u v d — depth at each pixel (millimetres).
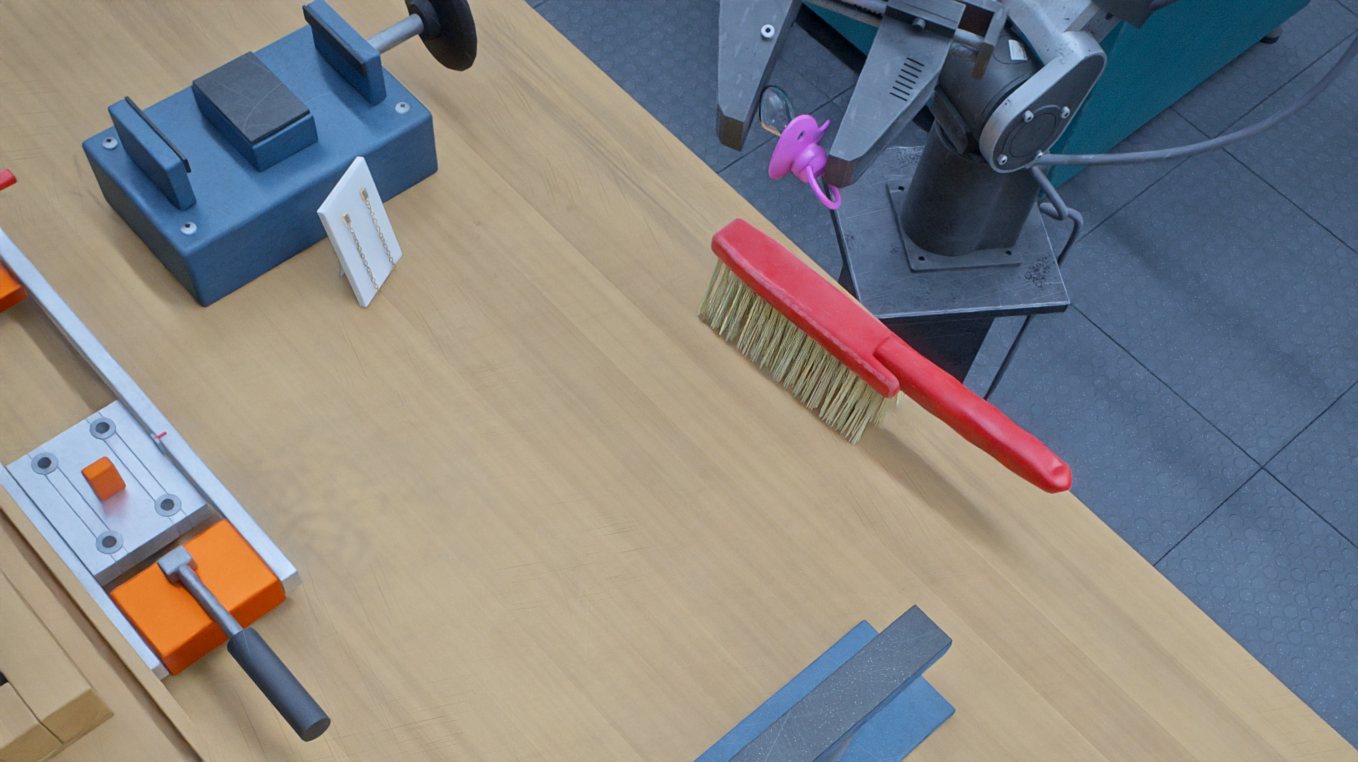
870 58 551
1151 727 731
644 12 2194
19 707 418
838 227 921
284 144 771
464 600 730
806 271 765
